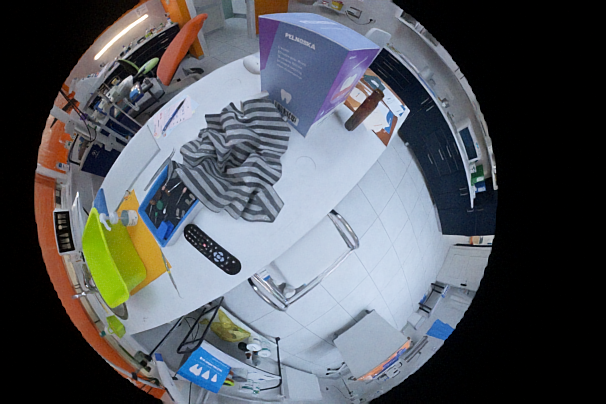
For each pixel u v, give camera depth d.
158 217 0.288
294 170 0.332
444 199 0.914
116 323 0.208
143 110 0.865
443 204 0.954
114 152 0.646
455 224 0.727
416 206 1.223
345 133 0.345
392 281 1.120
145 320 0.270
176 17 0.501
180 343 0.557
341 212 1.216
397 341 0.349
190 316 0.918
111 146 0.538
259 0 0.648
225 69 0.373
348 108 0.356
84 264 0.262
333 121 0.348
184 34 0.517
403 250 1.163
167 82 0.805
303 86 0.204
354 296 1.117
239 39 1.535
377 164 1.272
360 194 1.235
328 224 0.475
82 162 0.381
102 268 0.229
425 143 0.932
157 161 0.334
